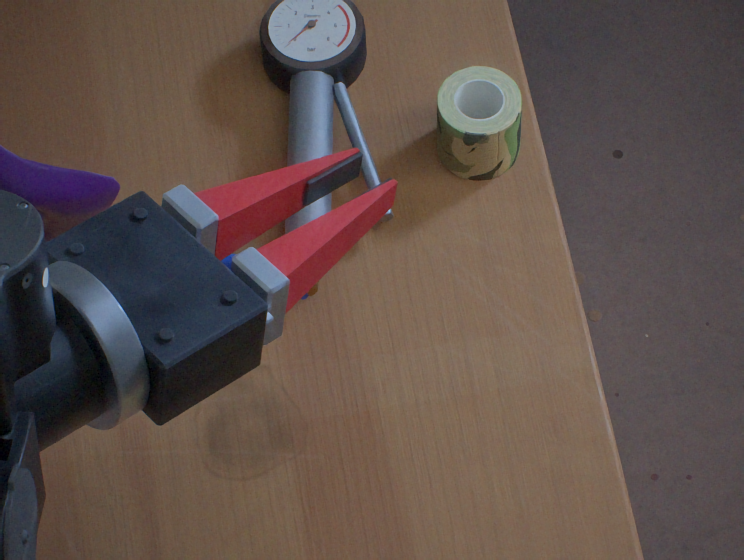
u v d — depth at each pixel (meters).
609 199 2.347
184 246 0.882
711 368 2.246
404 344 1.266
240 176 1.324
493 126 1.278
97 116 1.347
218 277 0.874
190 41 1.373
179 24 1.380
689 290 2.291
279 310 0.889
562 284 1.283
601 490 1.219
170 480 1.227
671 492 2.180
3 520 0.756
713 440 2.207
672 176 2.360
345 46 1.326
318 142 1.298
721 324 2.271
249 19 1.381
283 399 1.250
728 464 2.193
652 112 2.401
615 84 2.419
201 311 0.860
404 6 1.384
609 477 1.223
